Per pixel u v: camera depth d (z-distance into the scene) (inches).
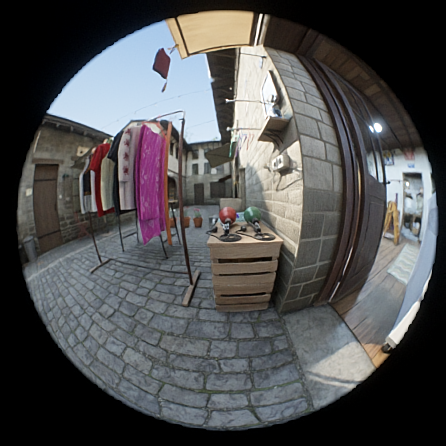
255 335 18.45
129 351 8.41
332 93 9.69
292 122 15.63
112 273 33.99
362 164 12.94
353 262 17.45
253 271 23.26
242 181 85.81
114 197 22.31
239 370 9.73
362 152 12.09
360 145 11.71
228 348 15.31
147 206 25.96
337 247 19.03
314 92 11.90
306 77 10.46
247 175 74.79
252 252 22.36
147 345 12.20
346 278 18.37
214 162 182.07
